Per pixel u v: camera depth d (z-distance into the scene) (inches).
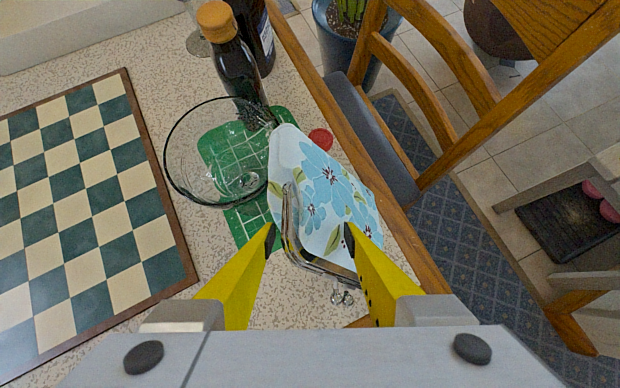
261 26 12.34
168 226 11.92
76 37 15.39
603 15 10.48
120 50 15.89
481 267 38.92
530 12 13.21
